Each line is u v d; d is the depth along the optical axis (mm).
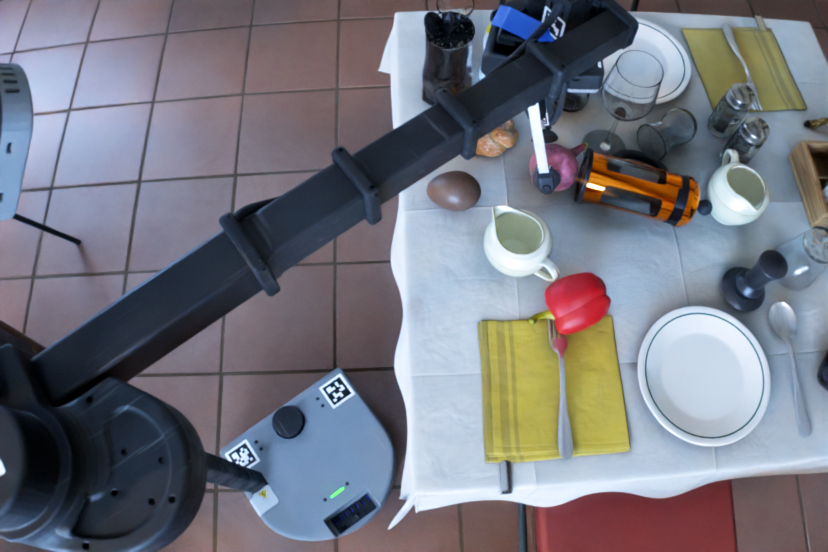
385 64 1249
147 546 416
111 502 426
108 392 452
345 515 1396
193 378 1623
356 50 2005
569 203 945
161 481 431
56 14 2114
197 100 1945
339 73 1972
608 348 859
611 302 887
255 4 2092
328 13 2067
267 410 1592
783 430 816
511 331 871
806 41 1071
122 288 1717
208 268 486
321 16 2063
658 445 814
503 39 639
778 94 1021
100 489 426
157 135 1900
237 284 489
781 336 860
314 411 1430
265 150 1870
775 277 788
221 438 1567
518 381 847
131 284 1720
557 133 990
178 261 488
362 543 1474
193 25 2064
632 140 986
